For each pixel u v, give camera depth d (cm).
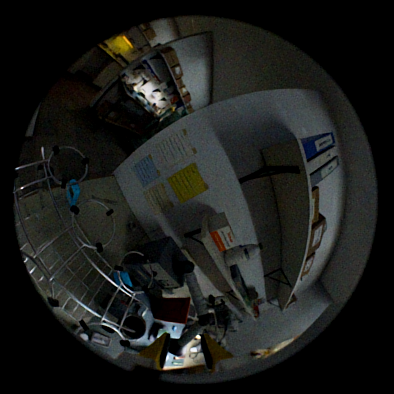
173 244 45.8
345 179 29.9
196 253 63.6
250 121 38.9
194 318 50.1
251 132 40.6
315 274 64.5
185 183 51.6
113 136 149.2
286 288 49.1
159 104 199.0
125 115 143.9
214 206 53.3
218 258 34.5
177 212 56.7
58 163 45.4
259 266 62.6
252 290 67.0
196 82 162.3
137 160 51.1
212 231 37.8
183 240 61.7
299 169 22.4
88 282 17.8
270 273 63.4
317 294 50.5
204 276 70.4
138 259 37.1
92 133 98.0
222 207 53.0
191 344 28.7
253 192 48.8
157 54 55.4
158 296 43.2
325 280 52.6
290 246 41.4
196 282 32.2
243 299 45.8
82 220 27.4
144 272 34.5
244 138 42.1
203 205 53.9
